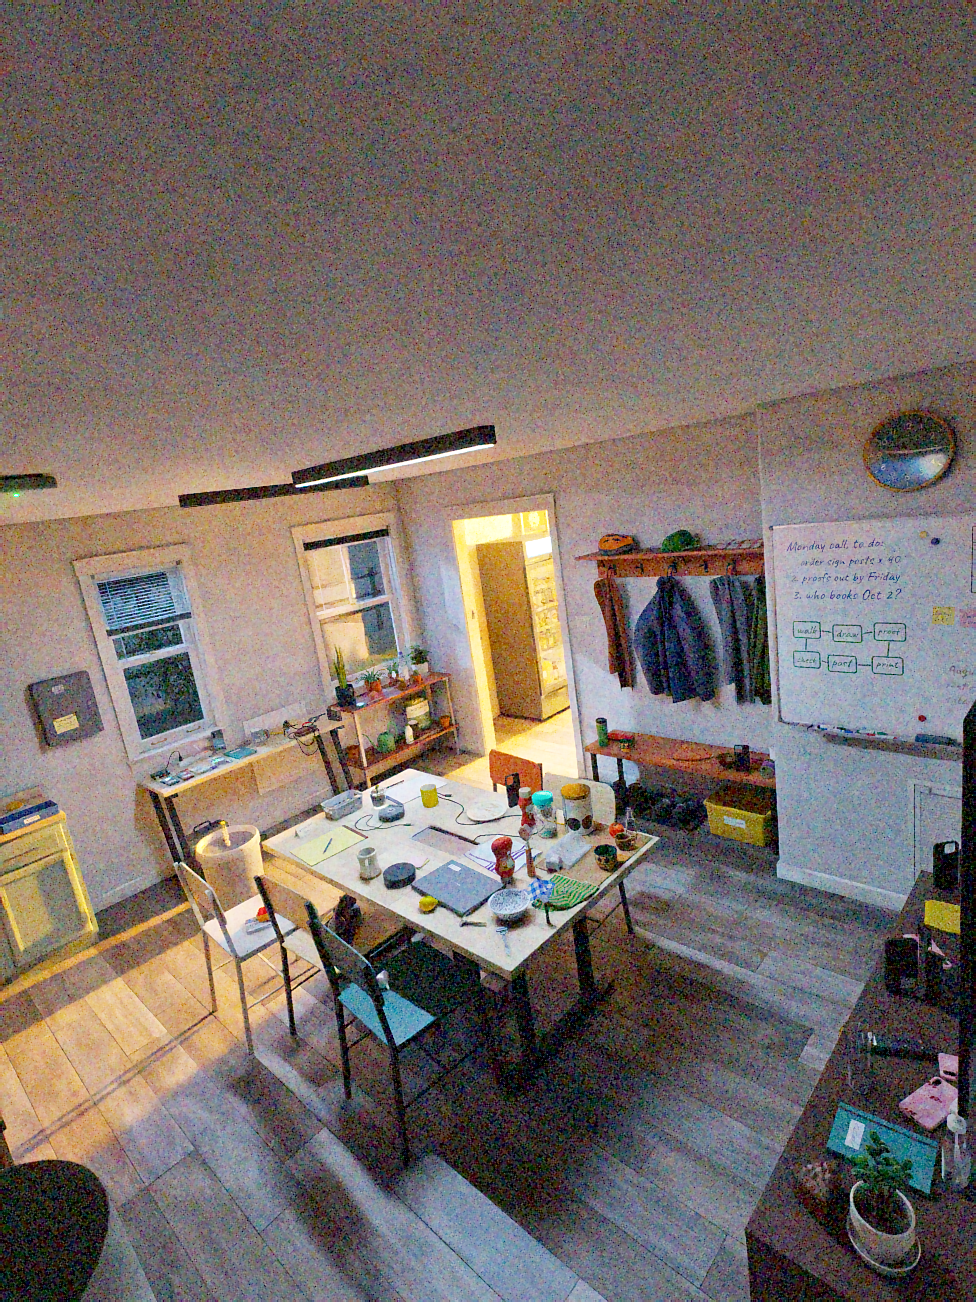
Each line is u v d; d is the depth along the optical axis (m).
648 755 4.320
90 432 1.274
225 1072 2.879
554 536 4.796
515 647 6.506
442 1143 2.419
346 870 2.911
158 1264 2.154
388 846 3.063
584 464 4.493
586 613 4.798
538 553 6.280
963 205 0.700
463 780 5.477
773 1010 2.780
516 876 2.677
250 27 0.303
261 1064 2.893
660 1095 2.478
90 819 4.257
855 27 0.369
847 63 0.403
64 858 3.738
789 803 3.497
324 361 0.976
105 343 0.737
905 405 2.717
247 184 0.441
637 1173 2.215
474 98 0.382
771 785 3.735
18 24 0.282
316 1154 2.448
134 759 4.398
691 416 3.307
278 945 3.691
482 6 0.311
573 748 5.797
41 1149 2.637
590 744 4.637
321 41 0.318
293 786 5.280
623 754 4.393
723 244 0.711
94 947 3.927
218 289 0.624
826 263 0.847
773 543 3.199
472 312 0.831
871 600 2.973
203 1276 2.101
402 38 0.325
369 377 1.143
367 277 0.651
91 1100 2.836
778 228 0.686
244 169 0.422
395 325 0.838
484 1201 2.199
